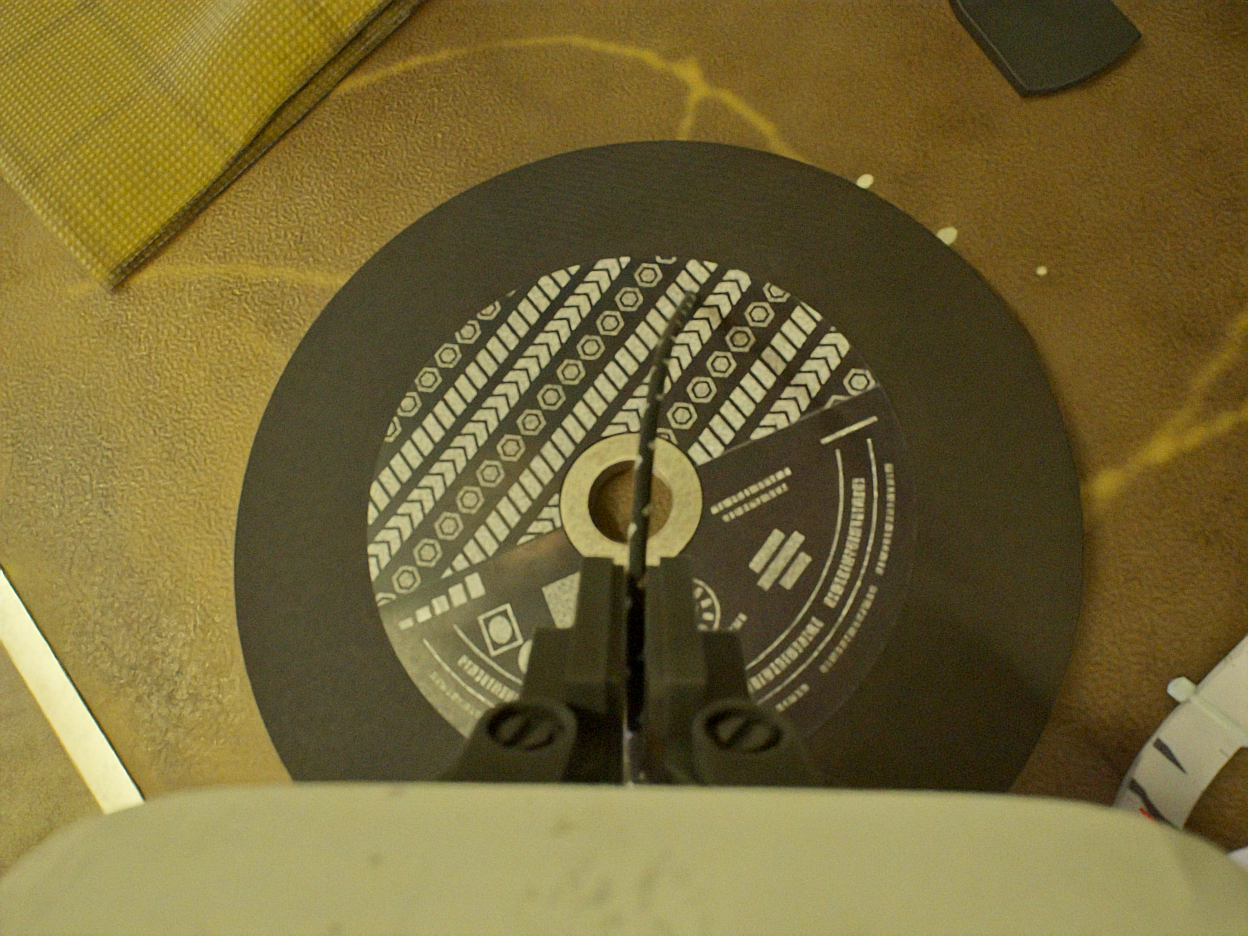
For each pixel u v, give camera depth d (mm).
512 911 59
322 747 206
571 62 263
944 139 238
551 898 60
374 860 64
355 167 263
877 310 218
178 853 65
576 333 228
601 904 60
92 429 249
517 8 273
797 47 254
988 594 195
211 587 230
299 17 265
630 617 140
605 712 111
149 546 236
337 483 225
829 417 212
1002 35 239
